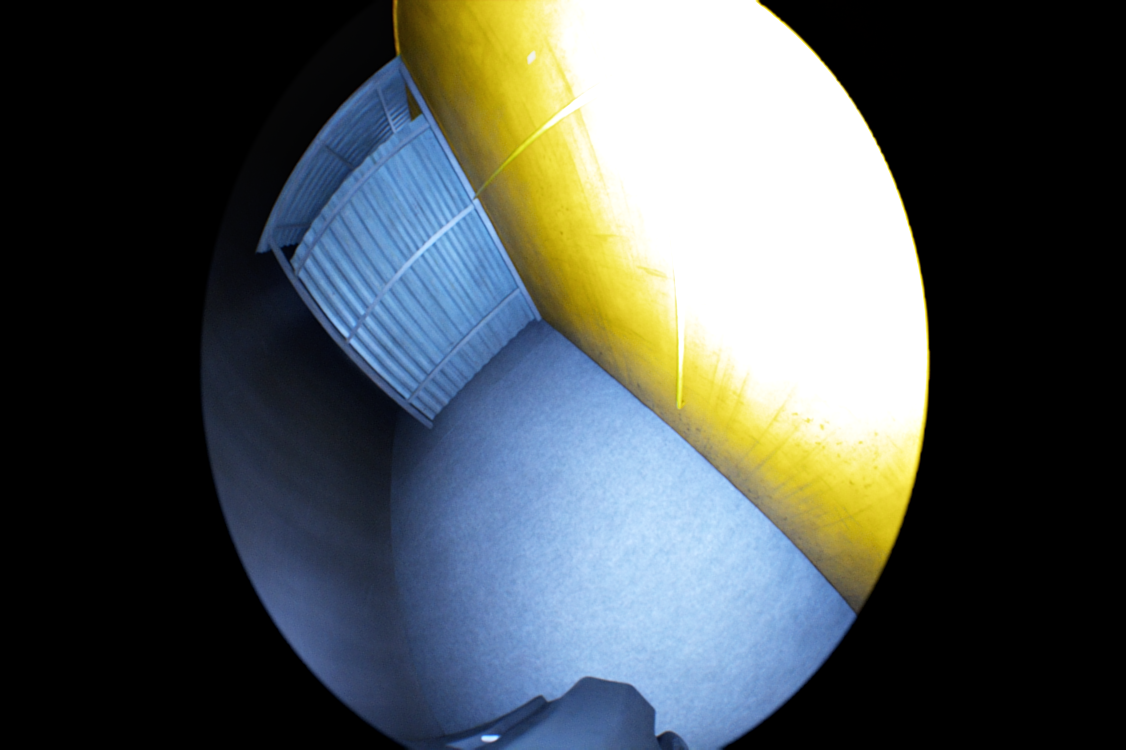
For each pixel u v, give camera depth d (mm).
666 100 199
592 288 899
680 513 781
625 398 1266
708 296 415
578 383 1496
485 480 1344
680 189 311
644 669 407
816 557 262
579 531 932
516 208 989
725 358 466
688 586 576
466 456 1548
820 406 231
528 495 1161
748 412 470
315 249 800
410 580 1015
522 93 386
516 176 764
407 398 1767
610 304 854
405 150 942
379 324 1394
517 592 828
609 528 885
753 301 311
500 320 2028
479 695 417
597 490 1023
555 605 736
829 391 201
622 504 928
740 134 152
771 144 121
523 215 981
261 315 624
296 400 965
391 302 1390
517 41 232
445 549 1115
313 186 680
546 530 997
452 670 533
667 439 1011
